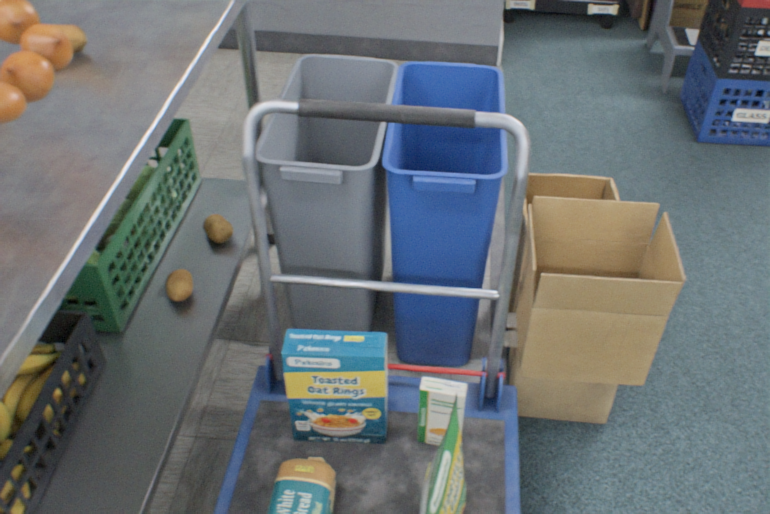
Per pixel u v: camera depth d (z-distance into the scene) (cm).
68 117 123.6
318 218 164.4
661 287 143.3
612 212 162.1
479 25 312.1
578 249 168.8
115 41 144.4
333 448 153.9
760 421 186.8
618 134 285.5
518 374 175.7
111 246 162.8
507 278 139.2
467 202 158.0
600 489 171.2
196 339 171.0
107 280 162.2
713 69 269.7
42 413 138.6
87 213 105.0
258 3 313.5
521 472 173.9
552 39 345.2
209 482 169.6
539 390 178.5
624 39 347.4
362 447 154.3
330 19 315.6
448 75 189.9
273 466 150.4
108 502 140.1
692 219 247.4
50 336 158.9
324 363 138.5
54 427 144.3
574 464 175.9
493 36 314.8
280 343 157.7
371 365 138.6
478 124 123.3
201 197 210.7
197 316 176.4
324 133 203.6
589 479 173.0
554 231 165.9
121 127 121.8
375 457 152.6
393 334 205.1
